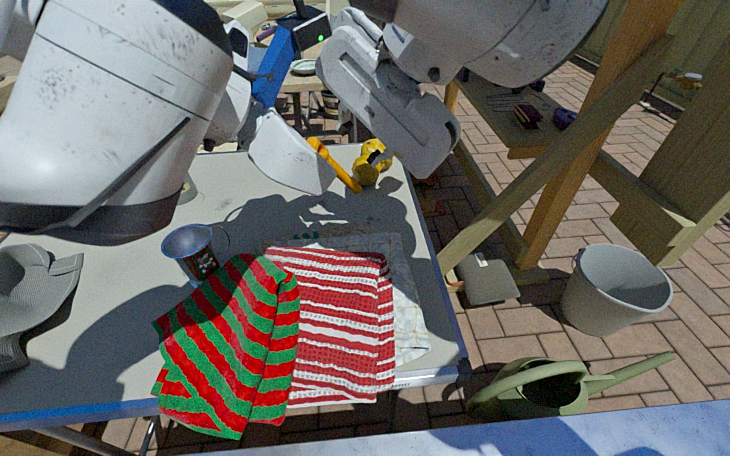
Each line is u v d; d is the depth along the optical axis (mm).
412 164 385
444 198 1751
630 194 843
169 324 440
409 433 425
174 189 223
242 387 340
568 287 1165
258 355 350
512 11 176
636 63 751
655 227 781
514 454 406
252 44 1064
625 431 421
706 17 2296
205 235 488
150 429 836
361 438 422
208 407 348
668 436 416
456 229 1571
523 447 411
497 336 1161
